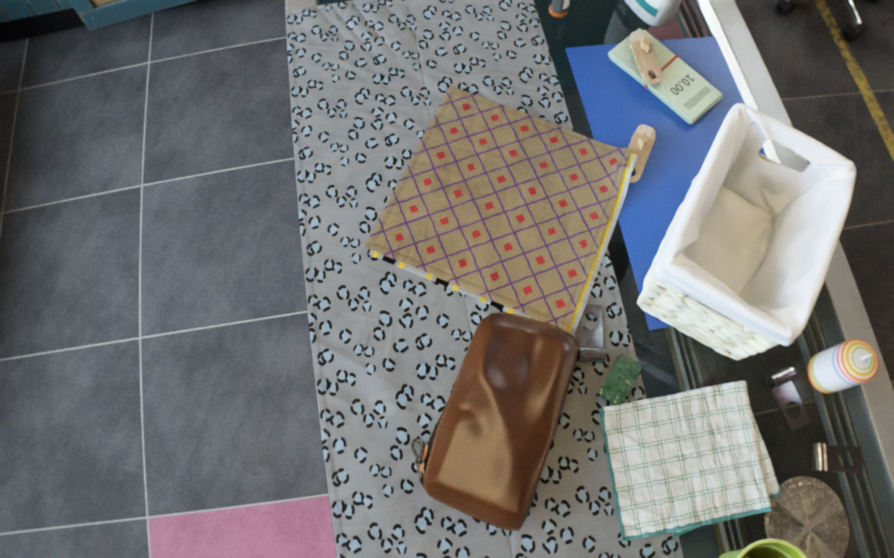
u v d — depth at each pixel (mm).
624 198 755
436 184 762
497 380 651
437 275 722
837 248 744
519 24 852
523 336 676
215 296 1714
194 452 1570
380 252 731
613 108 806
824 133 1926
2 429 1576
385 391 679
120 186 1830
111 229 1781
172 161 1859
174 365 1647
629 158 761
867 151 1907
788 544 547
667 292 639
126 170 1849
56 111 1927
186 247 1763
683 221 593
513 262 729
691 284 576
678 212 726
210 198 1816
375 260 730
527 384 656
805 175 659
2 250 1756
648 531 629
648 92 816
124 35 2034
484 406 643
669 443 658
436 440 639
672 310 674
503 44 839
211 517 1516
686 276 575
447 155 775
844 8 2019
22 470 1540
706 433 661
